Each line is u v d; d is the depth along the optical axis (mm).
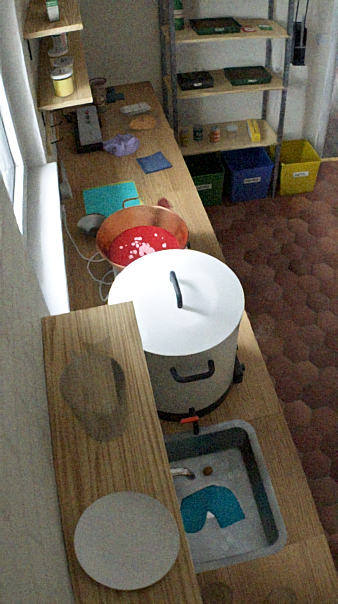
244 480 1561
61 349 1019
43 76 1873
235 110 3280
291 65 3054
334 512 2131
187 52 2861
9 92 1515
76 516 797
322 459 2311
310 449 2350
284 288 3012
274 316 2878
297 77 3139
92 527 774
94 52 2733
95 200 2189
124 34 2678
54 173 1735
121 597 704
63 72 1664
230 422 1509
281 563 1220
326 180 3686
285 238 3284
